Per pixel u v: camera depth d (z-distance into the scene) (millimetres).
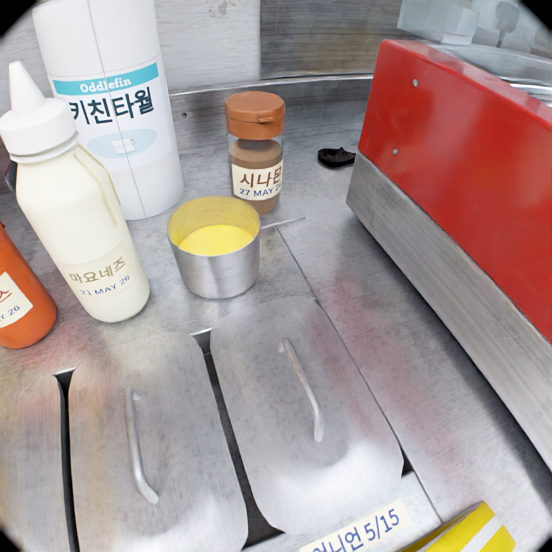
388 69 261
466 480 211
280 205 406
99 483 193
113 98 273
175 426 220
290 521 189
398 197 297
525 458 219
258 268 320
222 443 218
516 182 186
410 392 254
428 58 222
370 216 348
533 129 166
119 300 262
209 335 290
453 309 267
